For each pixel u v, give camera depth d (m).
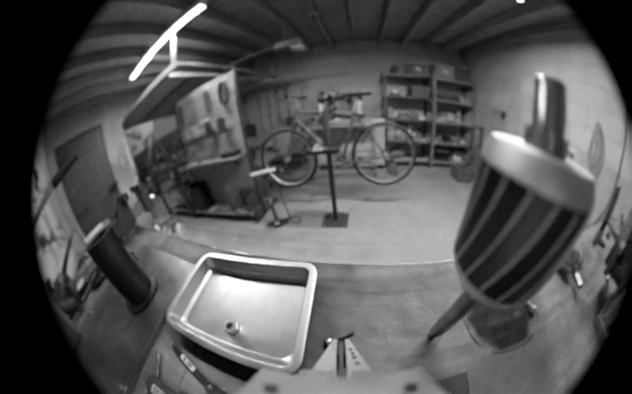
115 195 1.131
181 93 1.610
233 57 2.073
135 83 0.901
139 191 0.342
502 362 0.065
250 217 2.004
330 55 2.541
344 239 1.561
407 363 0.109
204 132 1.614
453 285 0.175
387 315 0.162
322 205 2.114
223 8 0.727
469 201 0.067
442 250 1.281
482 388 0.053
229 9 0.786
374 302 0.179
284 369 0.096
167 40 0.707
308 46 2.330
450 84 2.432
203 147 1.719
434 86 2.217
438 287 0.179
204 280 0.201
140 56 0.531
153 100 1.211
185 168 1.632
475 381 0.064
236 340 0.132
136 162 5.447
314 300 0.189
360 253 1.393
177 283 0.181
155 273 0.188
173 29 0.507
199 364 0.093
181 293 0.153
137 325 0.090
